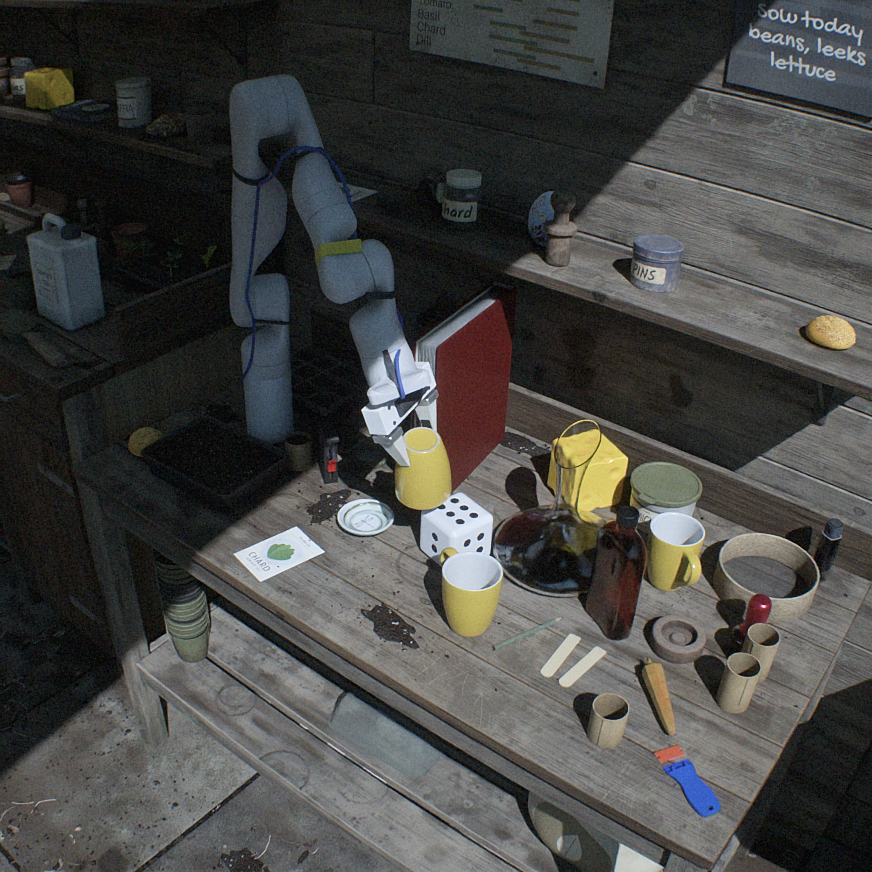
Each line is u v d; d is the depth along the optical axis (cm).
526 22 152.6
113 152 243.1
